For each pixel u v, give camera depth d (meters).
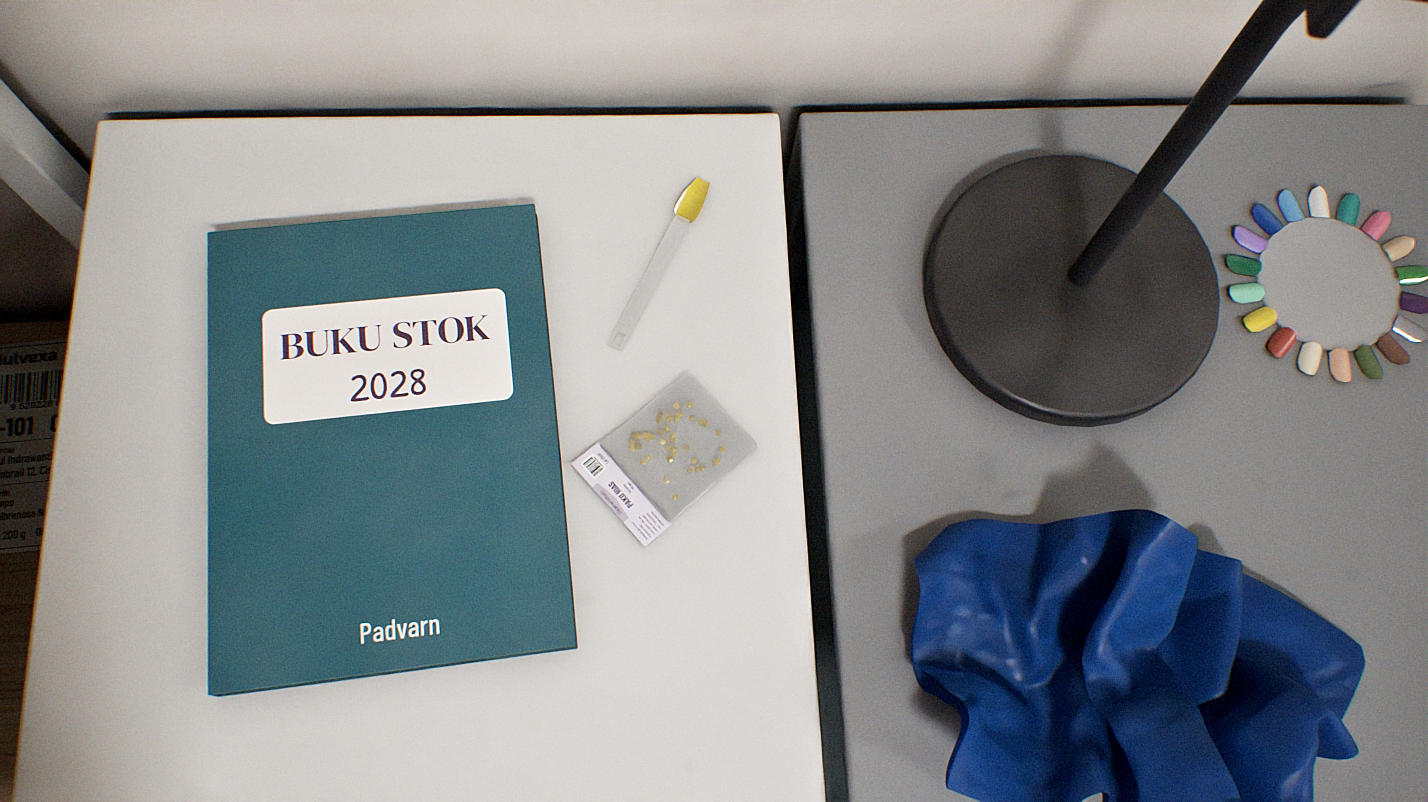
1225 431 0.547
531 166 0.573
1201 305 0.550
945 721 0.502
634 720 0.496
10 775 0.721
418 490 0.509
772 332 0.552
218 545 0.499
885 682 0.505
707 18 0.539
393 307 0.535
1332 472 0.543
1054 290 0.544
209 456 0.510
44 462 0.780
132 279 0.546
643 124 0.583
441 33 0.542
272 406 0.518
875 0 0.532
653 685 0.501
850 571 0.519
